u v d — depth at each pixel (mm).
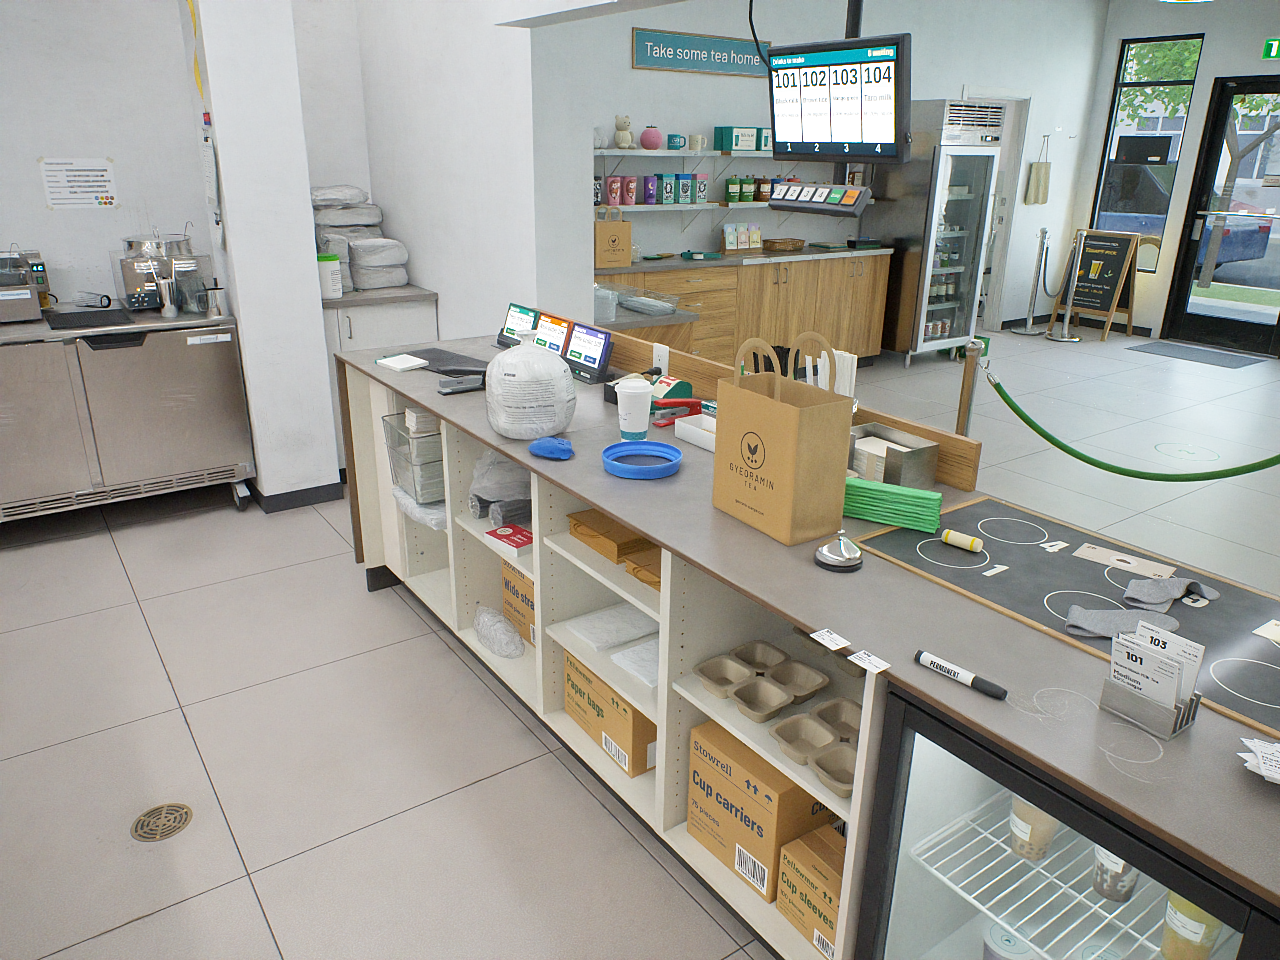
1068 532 1732
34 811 2279
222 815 2277
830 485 1668
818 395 1713
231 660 2951
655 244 6040
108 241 4244
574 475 1994
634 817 2291
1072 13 7878
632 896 2055
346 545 3801
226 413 3943
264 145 3670
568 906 2025
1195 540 4004
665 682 1951
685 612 1915
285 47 3613
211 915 1984
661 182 5723
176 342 3749
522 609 2841
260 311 3843
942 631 1376
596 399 2588
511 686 2645
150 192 4286
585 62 3202
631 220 5877
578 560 2194
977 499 1885
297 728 2618
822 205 1942
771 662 2003
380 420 3142
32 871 2094
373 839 2208
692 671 1981
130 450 3765
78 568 3557
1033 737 1131
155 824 2241
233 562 3631
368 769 2453
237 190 3660
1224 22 7449
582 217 3373
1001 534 1718
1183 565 1600
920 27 6875
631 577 2111
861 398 6177
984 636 1364
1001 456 5057
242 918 1978
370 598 3366
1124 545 1677
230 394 3930
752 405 1676
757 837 1873
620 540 2164
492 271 3891
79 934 1931
